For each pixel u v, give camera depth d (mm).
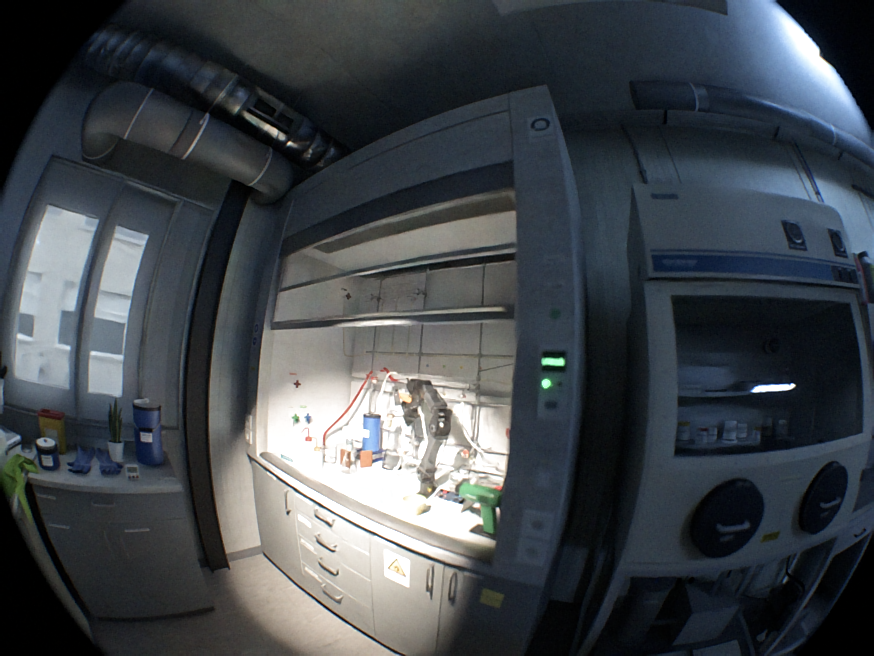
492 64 1215
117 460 648
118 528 434
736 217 574
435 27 954
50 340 394
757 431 791
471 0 751
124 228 770
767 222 504
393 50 1119
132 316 885
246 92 973
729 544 382
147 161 822
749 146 939
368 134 1905
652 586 746
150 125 549
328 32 906
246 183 1329
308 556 1144
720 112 818
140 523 552
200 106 848
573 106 1447
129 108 377
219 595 855
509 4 656
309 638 817
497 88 1412
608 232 1482
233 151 1061
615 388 1367
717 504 444
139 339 927
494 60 1181
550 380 715
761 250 524
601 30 777
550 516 648
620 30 727
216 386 1423
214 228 1329
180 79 601
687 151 1221
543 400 715
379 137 1949
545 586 714
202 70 665
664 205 713
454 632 723
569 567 1272
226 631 605
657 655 478
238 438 1524
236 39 720
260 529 1415
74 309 545
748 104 622
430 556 832
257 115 1105
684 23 453
